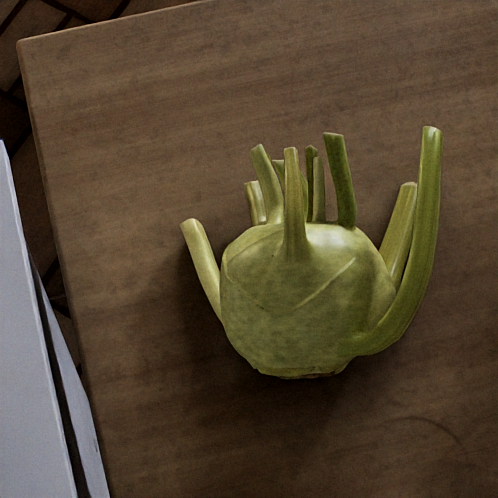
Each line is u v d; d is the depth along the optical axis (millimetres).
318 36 786
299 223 625
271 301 629
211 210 741
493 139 760
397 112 766
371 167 752
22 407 633
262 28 788
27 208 1613
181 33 786
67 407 823
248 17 790
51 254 1589
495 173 752
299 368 641
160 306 718
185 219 738
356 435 691
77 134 758
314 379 703
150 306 718
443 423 694
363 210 742
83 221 737
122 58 778
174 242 733
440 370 706
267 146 757
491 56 782
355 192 746
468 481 682
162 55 779
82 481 796
